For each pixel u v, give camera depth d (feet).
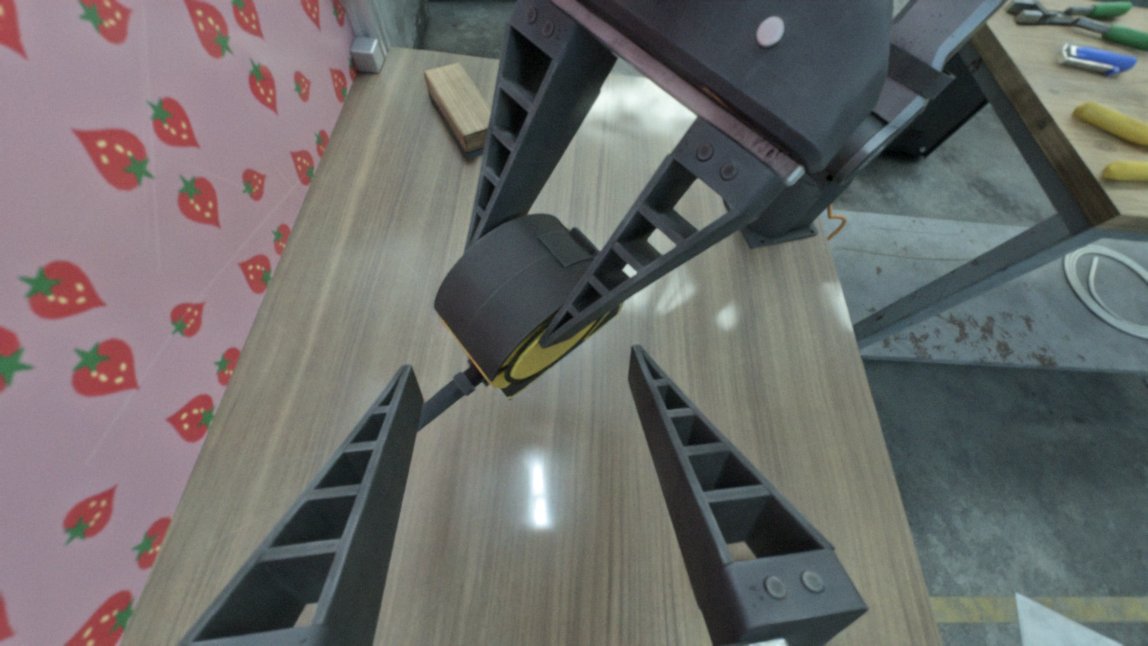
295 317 1.193
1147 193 1.873
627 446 1.136
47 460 0.702
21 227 0.645
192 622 0.880
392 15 4.955
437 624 0.923
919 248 4.337
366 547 0.332
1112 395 4.739
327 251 1.297
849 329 1.379
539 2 0.410
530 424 1.134
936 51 0.964
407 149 1.512
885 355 3.727
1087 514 4.100
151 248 0.858
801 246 1.513
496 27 6.475
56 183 0.686
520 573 0.982
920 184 5.949
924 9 0.956
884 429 4.260
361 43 1.604
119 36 0.767
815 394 1.264
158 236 0.872
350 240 1.323
